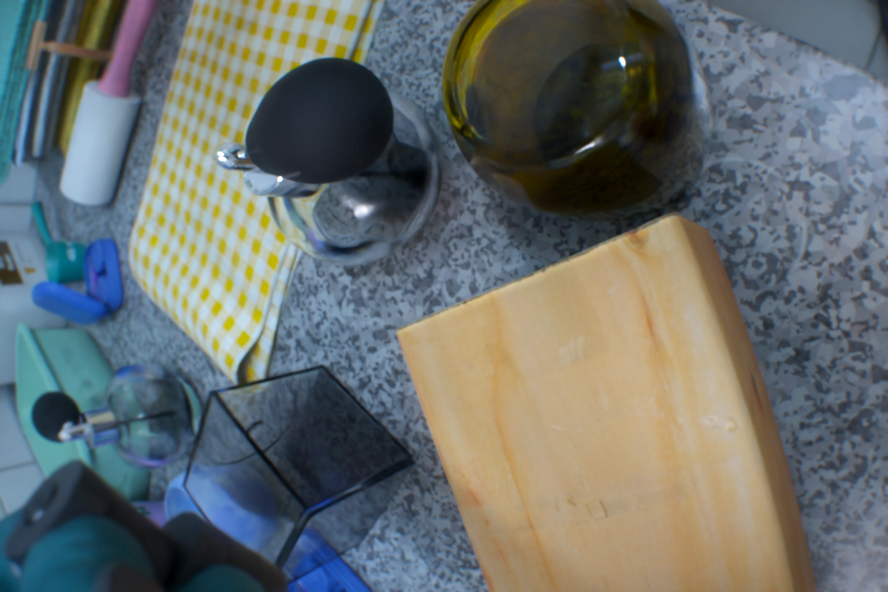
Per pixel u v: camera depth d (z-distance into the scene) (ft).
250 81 1.059
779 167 0.567
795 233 0.564
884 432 0.512
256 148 0.525
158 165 1.290
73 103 1.507
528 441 0.460
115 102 1.261
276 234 1.031
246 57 1.064
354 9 0.884
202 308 1.156
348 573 1.005
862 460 0.528
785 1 2.697
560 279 0.435
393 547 0.958
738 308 0.580
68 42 1.408
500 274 0.791
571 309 0.432
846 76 0.506
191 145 1.199
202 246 1.191
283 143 0.487
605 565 0.427
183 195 1.228
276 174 0.547
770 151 0.571
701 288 0.381
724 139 0.601
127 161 1.433
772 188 0.574
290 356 1.065
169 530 0.199
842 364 0.541
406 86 0.856
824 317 0.551
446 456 0.507
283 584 0.204
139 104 1.351
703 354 0.377
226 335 1.098
